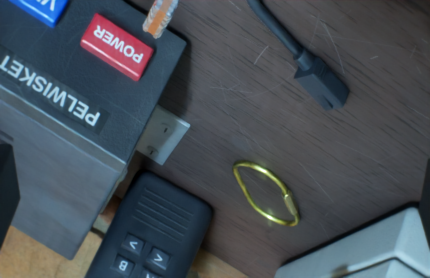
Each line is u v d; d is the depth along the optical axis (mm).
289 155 371
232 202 460
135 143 299
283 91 323
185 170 452
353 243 388
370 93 294
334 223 414
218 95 354
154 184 474
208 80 346
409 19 248
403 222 341
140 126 301
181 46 316
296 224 432
